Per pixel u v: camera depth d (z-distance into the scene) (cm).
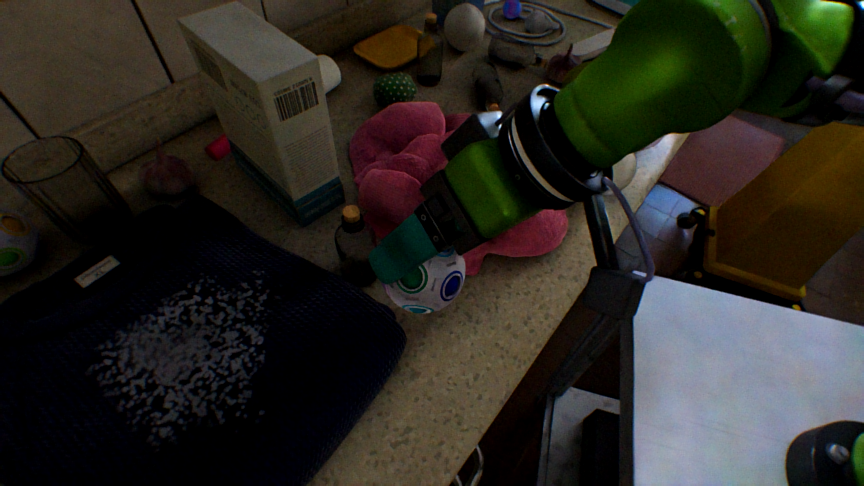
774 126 219.2
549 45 78.0
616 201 55.1
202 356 34.3
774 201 126.0
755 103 18.7
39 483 28.8
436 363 40.6
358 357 35.3
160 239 40.7
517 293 45.8
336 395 33.6
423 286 31.4
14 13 39.9
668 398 59.8
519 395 128.0
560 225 46.9
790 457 55.2
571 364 97.6
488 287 46.1
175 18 50.9
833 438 53.4
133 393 32.3
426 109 54.4
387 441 36.2
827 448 52.5
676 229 172.2
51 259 44.7
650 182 58.4
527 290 46.1
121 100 51.0
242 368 34.1
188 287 38.4
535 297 45.7
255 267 40.0
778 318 68.8
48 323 35.5
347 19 69.3
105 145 50.5
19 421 31.2
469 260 46.0
